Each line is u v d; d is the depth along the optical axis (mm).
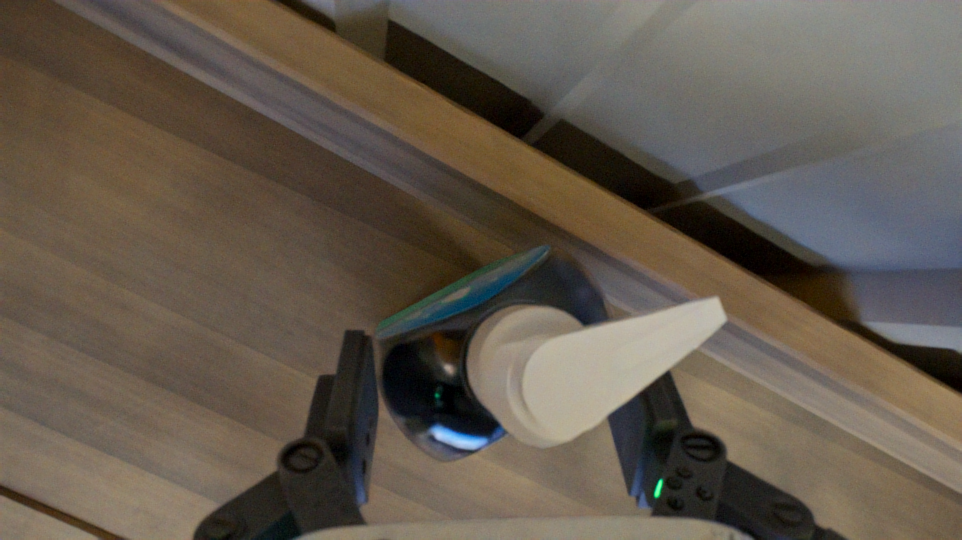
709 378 320
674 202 248
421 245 296
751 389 324
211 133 281
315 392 173
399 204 295
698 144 200
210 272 280
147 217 276
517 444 303
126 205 275
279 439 284
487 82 233
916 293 210
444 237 298
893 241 197
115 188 274
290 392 285
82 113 272
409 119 206
